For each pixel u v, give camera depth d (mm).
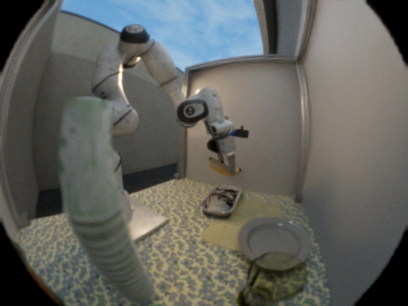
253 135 668
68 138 60
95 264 59
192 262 217
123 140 2941
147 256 210
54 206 776
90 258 62
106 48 242
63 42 688
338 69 168
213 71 758
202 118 426
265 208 478
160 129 4239
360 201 96
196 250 261
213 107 424
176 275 170
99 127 84
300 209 427
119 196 108
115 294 70
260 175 656
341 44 104
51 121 1097
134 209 385
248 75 655
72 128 62
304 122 499
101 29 1396
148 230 296
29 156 542
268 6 668
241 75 675
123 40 258
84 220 60
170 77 426
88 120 72
